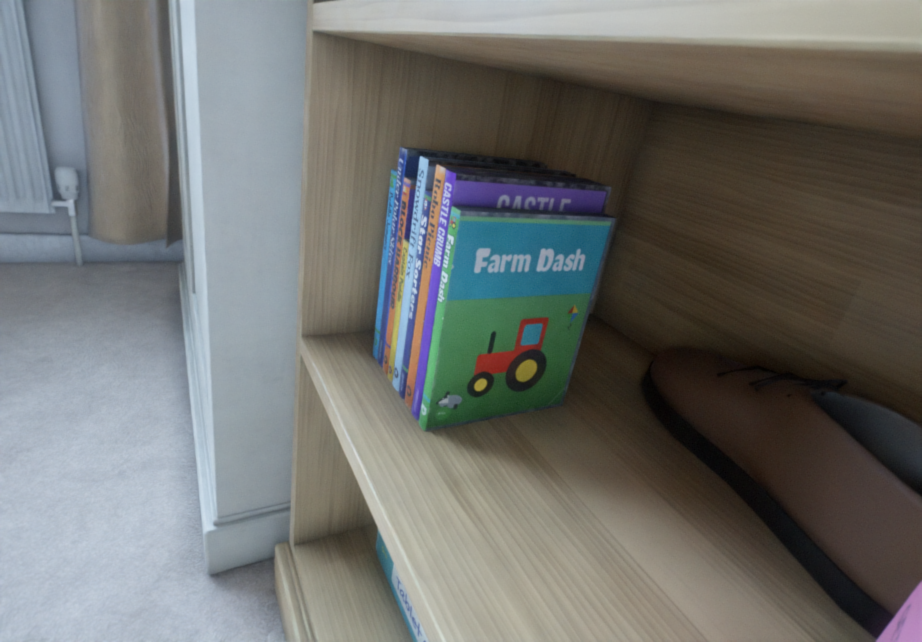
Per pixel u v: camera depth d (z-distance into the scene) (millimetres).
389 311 440
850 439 312
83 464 790
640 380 528
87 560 652
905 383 389
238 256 516
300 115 487
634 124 573
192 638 589
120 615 599
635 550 321
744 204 489
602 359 557
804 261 446
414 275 390
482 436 400
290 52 461
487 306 368
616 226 628
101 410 904
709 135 516
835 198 422
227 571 670
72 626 579
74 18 1222
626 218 616
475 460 373
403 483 340
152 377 1013
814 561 323
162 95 1278
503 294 370
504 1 173
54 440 824
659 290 581
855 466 307
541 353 416
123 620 594
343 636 521
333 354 474
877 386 405
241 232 508
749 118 480
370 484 335
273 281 544
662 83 262
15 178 1267
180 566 665
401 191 403
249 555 675
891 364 396
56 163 1323
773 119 461
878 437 365
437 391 381
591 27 139
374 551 618
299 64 468
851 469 309
